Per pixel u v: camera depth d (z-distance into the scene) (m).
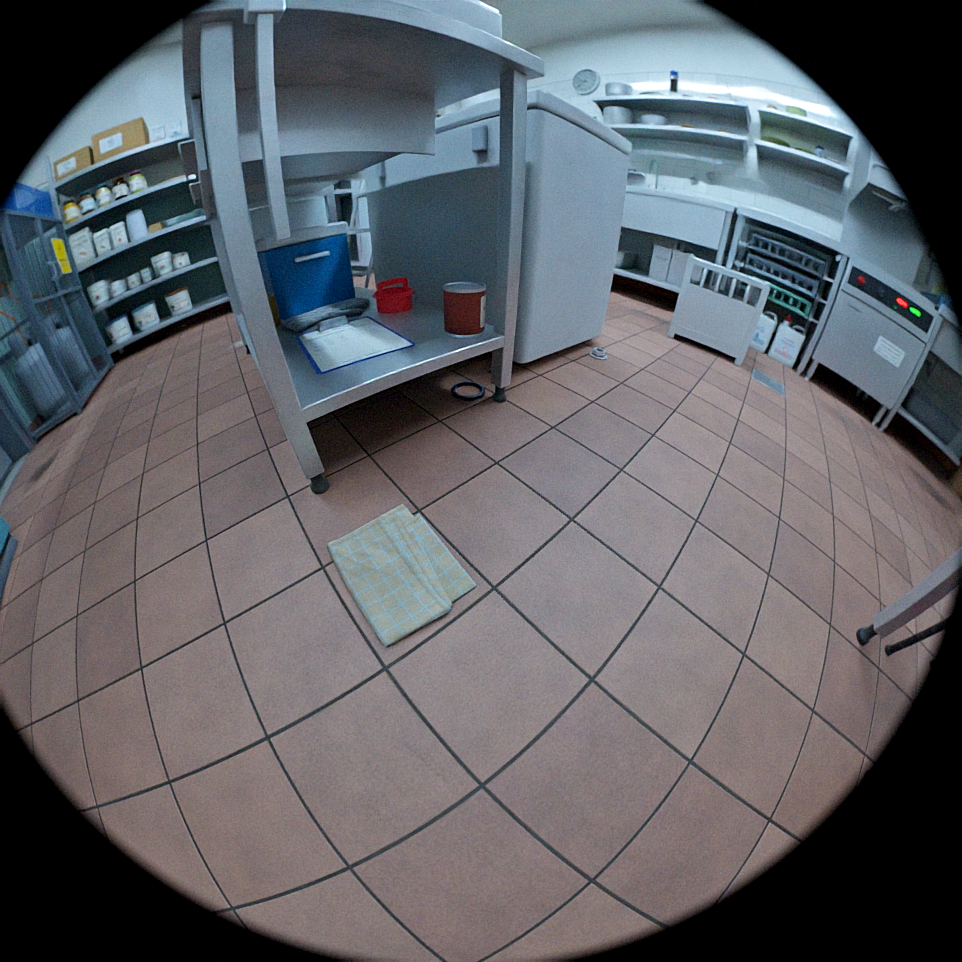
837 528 0.457
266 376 0.417
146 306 1.534
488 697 0.339
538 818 0.211
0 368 0.541
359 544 0.515
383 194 1.027
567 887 0.131
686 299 1.221
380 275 1.346
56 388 0.835
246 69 0.189
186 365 1.250
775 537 0.478
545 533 0.537
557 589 0.456
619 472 0.649
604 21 0.842
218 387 1.010
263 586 0.450
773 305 1.535
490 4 0.861
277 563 0.486
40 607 0.291
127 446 0.750
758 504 0.550
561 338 1.012
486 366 1.028
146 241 1.287
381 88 0.375
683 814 0.172
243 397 0.932
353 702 0.329
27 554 0.374
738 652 0.327
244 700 0.306
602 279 0.983
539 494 0.608
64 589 0.349
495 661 0.377
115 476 0.638
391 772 0.261
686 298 1.218
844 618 0.295
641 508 0.569
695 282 1.393
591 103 1.616
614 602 0.430
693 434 0.753
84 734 0.165
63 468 0.663
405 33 0.195
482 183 0.692
